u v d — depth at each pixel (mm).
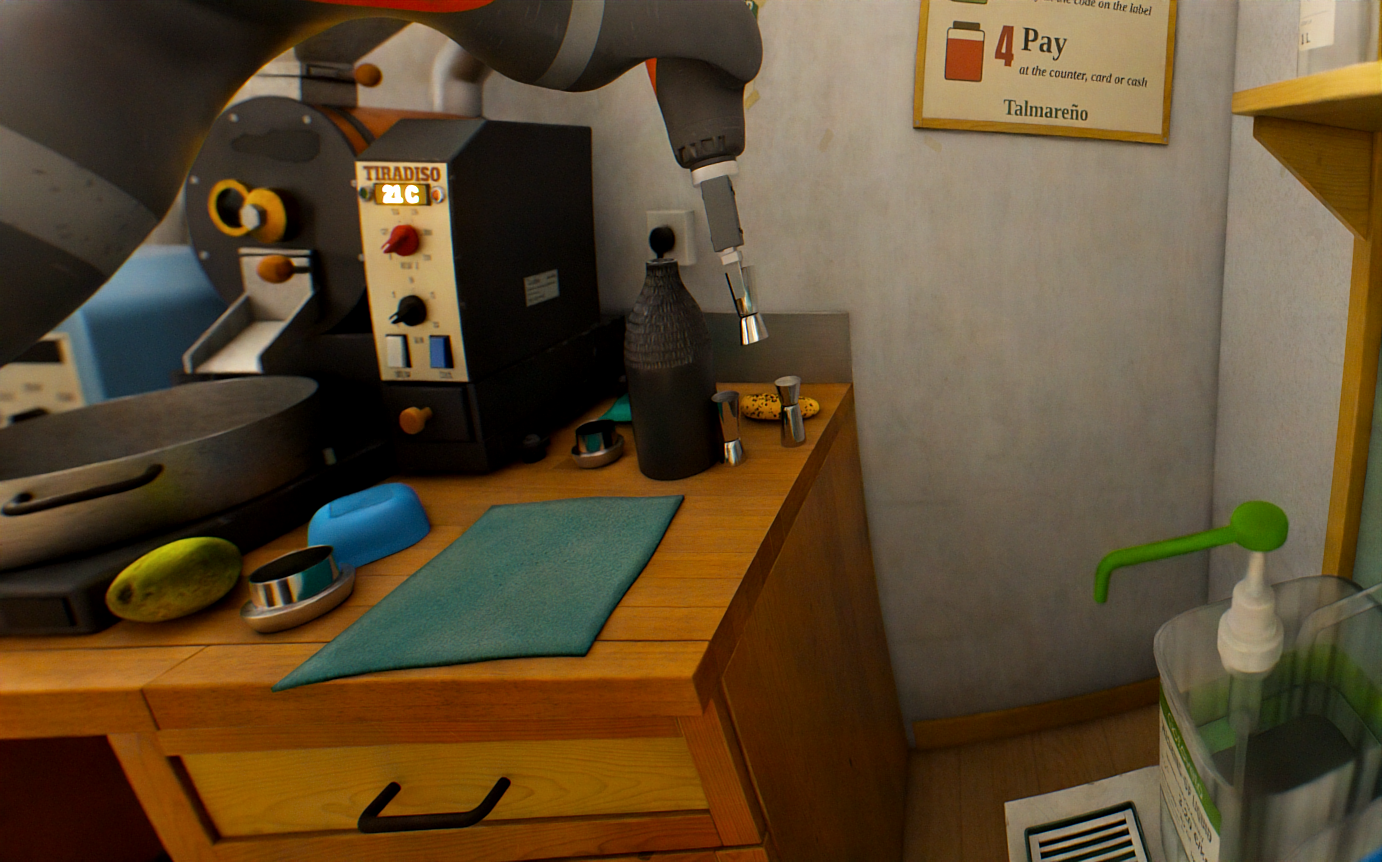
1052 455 1125
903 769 925
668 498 472
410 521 267
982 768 1022
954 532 1040
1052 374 1109
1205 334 1258
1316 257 908
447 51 438
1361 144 684
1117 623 1235
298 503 218
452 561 271
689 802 315
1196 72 1179
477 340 375
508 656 234
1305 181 656
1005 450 1077
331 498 248
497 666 225
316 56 263
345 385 293
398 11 177
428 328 334
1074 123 1066
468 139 361
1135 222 1156
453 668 205
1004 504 1086
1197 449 1281
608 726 277
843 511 795
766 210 821
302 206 259
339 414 289
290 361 257
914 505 997
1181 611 1313
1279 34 1027
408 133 324
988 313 1037
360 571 219
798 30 813
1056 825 568
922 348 983
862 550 888
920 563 1010
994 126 994
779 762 413
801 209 852
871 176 908
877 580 968
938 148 961
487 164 389
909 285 961
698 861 312
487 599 260
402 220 312
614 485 461
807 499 630
